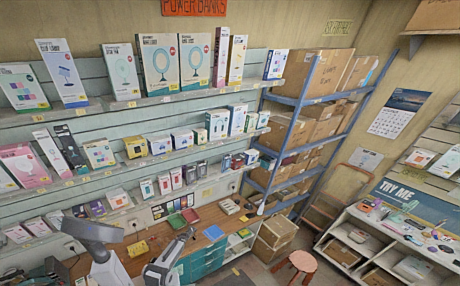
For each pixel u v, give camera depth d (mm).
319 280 2313
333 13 1456
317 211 2714
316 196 2640
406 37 1485
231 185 2155
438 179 1609
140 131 1280
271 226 2222
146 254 1701
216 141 1383
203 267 2087
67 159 1067
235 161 1655
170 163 1572
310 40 1508
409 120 1633
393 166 1821
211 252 1936
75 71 777
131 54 843
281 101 1471
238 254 2496
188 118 1394
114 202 1308
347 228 2300
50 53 713
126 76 885
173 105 1279
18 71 721
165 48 881
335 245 2306
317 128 1772
